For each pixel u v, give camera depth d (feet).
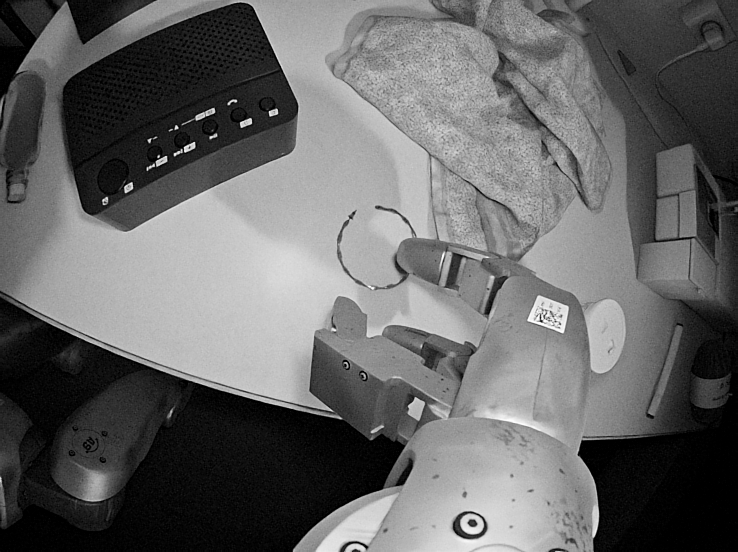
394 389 0.335
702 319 1.344
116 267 0.578
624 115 1.095
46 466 0.594
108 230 0.570
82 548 2.109
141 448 0.929
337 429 3.182
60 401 2.274
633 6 0.944
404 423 0.365
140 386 1.170
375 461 3.296
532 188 0.725
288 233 0.694
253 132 0.527
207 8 0.617
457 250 0.555
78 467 0.627
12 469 0.440
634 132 1.114
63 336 1.269
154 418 1.098
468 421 0.205
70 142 0.414
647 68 1.247
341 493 3.178
